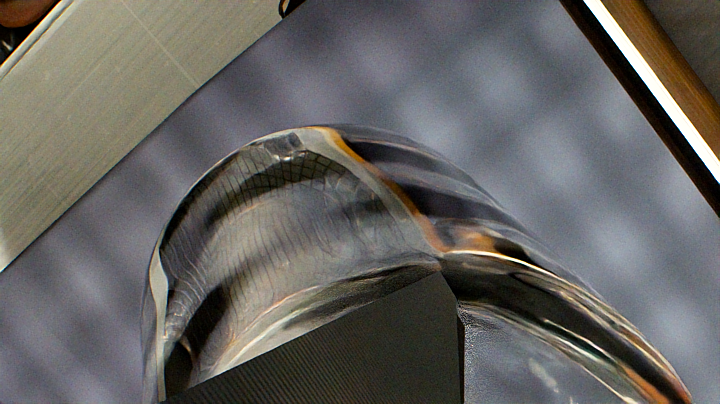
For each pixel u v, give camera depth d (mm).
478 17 196
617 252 201
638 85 218
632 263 201
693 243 199
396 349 57
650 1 356
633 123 196
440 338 65
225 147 202
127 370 216
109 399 217
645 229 200
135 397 217
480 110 198
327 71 198
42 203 387
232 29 370
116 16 373
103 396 217
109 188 207
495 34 196
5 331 216
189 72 374
